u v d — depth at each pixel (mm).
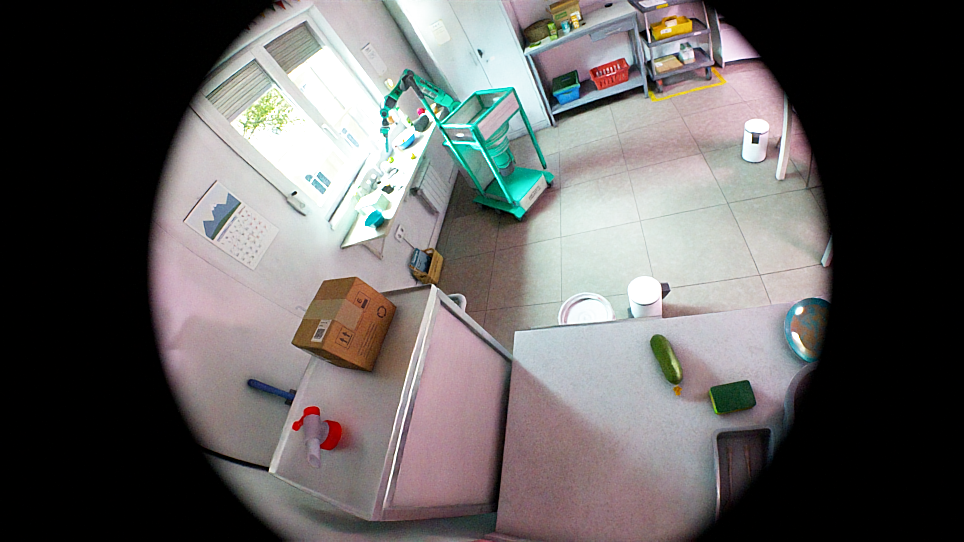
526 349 990
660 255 1920
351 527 562
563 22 2543
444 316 743
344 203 2200
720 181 2008
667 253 1905
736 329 732
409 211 2851
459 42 2818
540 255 2394
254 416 940
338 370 701
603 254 2130
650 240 2018
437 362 689
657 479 633
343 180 2296
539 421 840
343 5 2368
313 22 2170
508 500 750
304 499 696
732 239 1741
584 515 656
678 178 2200
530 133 2386
